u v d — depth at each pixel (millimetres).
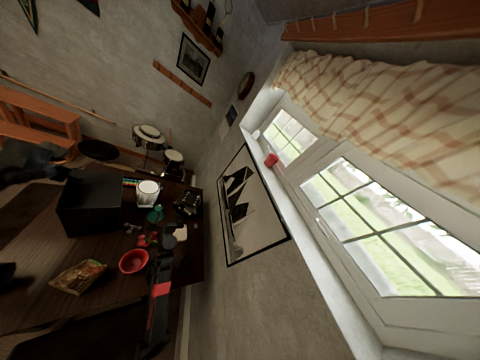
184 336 1099
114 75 1398
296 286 523
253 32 1356
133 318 686
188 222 1004
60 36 1199
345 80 620
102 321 639
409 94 440
